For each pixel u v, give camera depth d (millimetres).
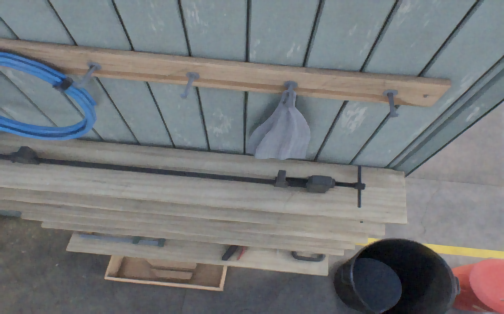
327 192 1044
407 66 655
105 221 1488
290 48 638
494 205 2627
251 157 1092
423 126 846
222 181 1050
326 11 555
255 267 1883
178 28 619
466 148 2853
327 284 2322
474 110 753
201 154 1091
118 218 1326
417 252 2012
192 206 1183
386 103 742
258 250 1926
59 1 588
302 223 1168
